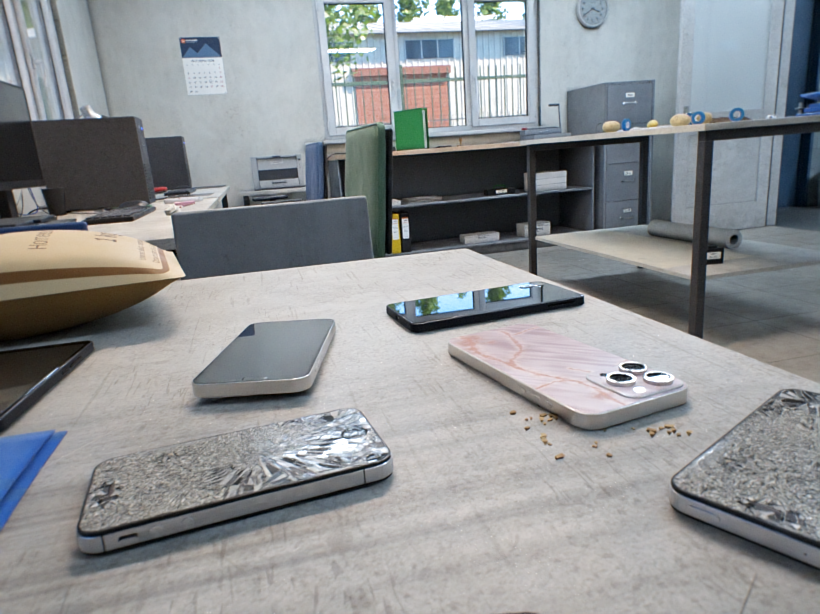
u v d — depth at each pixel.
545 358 0.360
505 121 5.451
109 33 4.514
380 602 0.186
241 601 0.191
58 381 0.404
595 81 5.551
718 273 2.479
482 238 5.133
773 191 5.367
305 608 0.186
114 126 2.330
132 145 2.360
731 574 0.188
